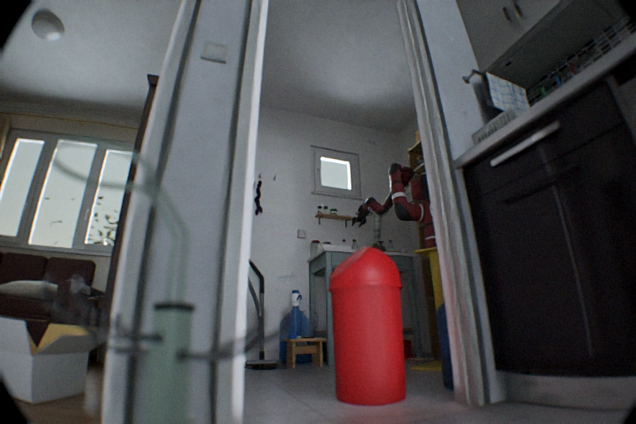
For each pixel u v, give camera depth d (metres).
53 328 1.215
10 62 2.476
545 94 1.544
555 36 1.313
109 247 3.052
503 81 1.485
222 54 1.027
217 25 1.073
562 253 0.844
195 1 1.076
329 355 2.329
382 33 2.590
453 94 1.424
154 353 0.465
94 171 3.227
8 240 2.694
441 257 1.197
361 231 3.347
